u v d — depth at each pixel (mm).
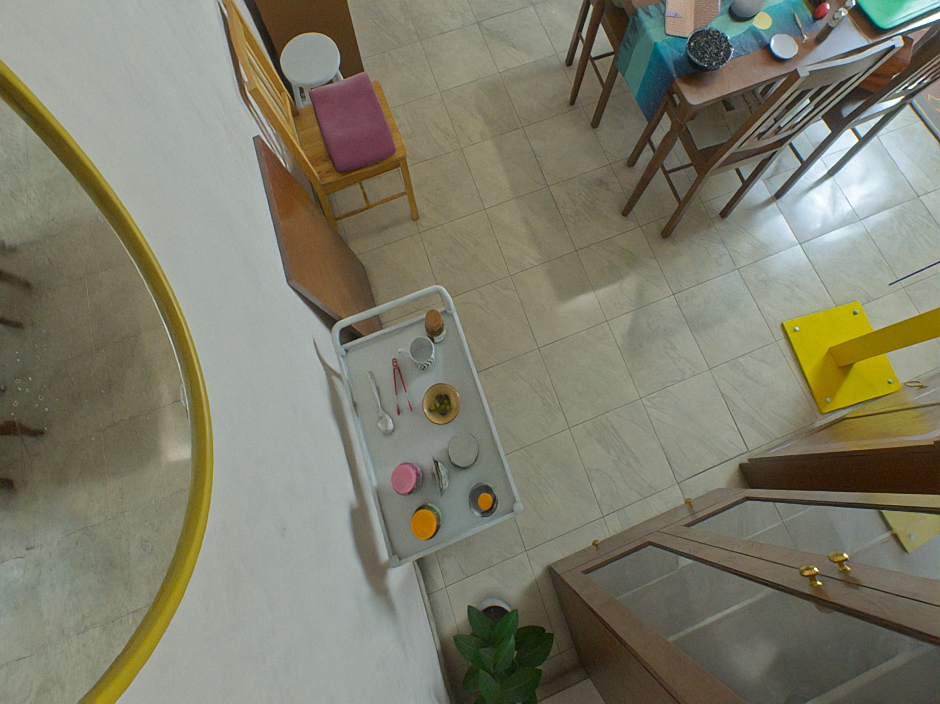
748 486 1870
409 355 1260
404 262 2152
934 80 1755
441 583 1776
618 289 2110
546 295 2103
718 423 1940
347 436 1294
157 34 801
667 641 832
